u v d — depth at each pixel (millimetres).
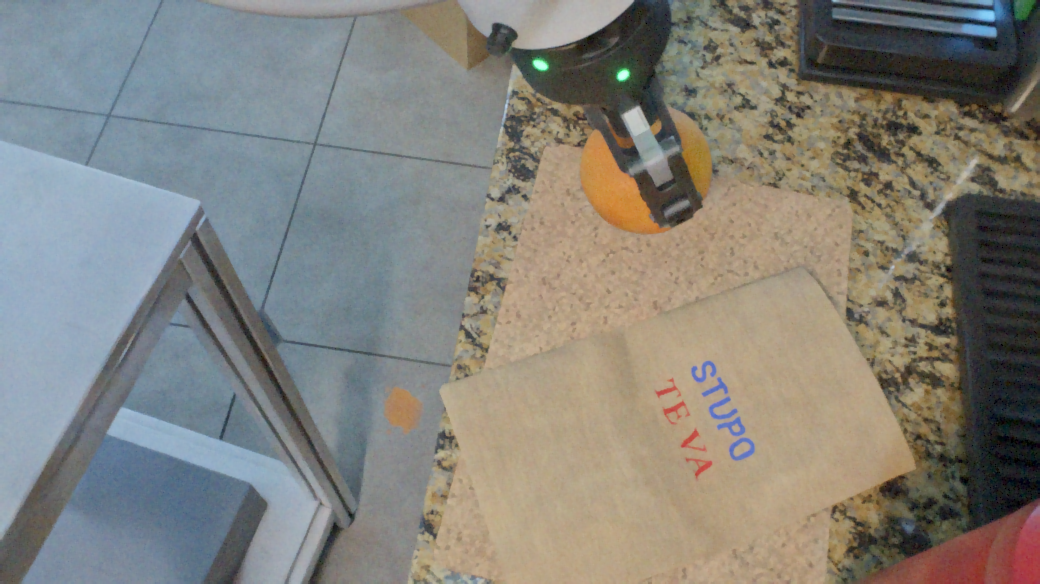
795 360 499
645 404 506
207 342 801
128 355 626
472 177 1690
